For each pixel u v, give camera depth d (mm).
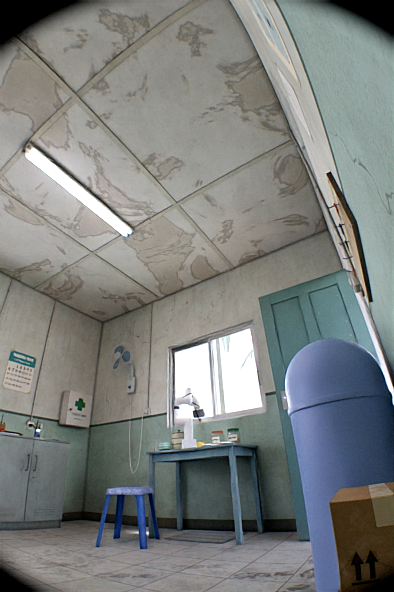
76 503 3284
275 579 1158
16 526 2307
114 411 3742
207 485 2683
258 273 3426
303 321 2526
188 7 1450
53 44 1549
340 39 251
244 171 2501
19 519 2336
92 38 1560
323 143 760
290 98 1079
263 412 2736
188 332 3628
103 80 1798
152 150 2285
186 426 2586
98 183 2512
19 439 2634
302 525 1849
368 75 237
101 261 3405
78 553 1706
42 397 3418
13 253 3185
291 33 458
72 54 1627
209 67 1779
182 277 3779
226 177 2537
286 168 2490
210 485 2668
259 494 2361
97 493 3324
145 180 2524
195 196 2705
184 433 2571
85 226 2934
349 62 267
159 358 3708
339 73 322
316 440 1104
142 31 1560
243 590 1064
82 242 3128
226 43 1653
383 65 194
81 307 4274
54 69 1690
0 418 2906
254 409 2803
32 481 2586
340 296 2450
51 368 3657
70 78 1758
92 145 2203
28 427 3129
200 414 2945
